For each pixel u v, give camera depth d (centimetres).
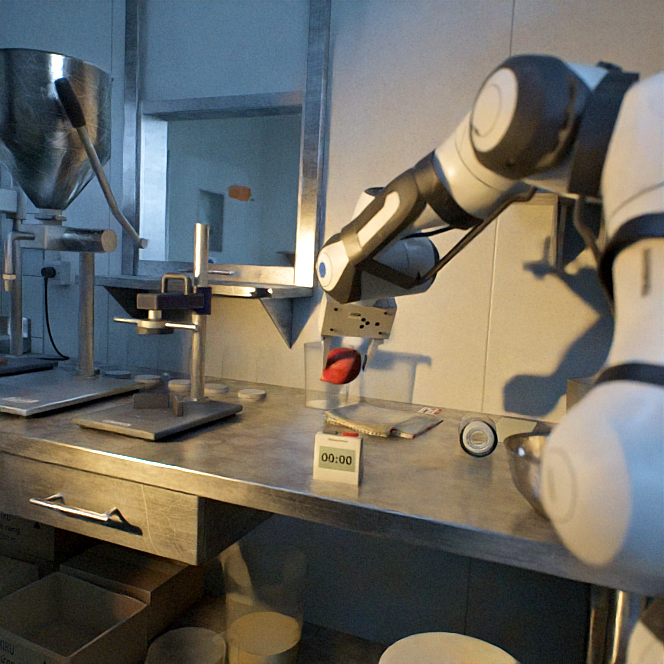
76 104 117.7
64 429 112.3
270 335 166.3
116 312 186.1
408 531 81.1
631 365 37.6
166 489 98.5
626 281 42.1
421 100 145.8
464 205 69.9
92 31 181.5
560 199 125.4
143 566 163.6
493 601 148.2
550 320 138.4
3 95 122.5
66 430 111.7
